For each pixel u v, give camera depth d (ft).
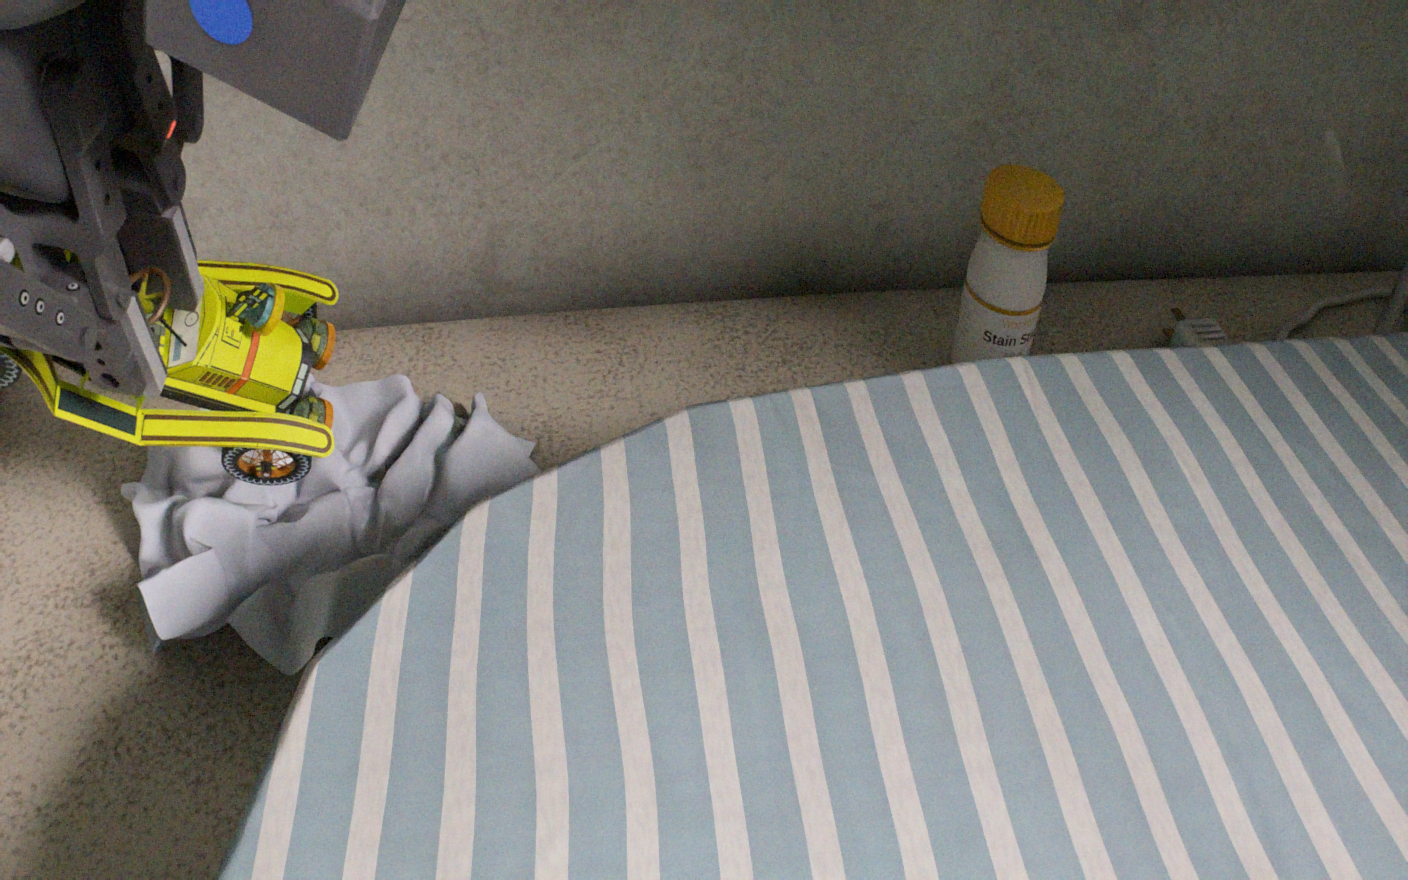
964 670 0.775
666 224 1.719
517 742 0.719
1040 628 0.805
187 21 0.535
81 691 1.144
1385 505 0.918
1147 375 1.055
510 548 0.853
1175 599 0.829
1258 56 1.665
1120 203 1.826
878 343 1.697
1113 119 1.710
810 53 1.562
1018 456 0.955
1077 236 1.860
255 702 1.151
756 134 1.638
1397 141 1.822
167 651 1.195
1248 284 1.894
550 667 0.767
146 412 0.989
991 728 0.737
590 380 1.604
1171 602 0.826
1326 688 0.761
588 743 0.721
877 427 0.978
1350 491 0.932
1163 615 0.816
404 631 0.785
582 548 0.856
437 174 1.592
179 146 0.890
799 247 1.789
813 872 0.654
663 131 1.610
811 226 1.765
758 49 1.546
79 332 0.732
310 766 0.694
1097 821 0.680
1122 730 0.735
